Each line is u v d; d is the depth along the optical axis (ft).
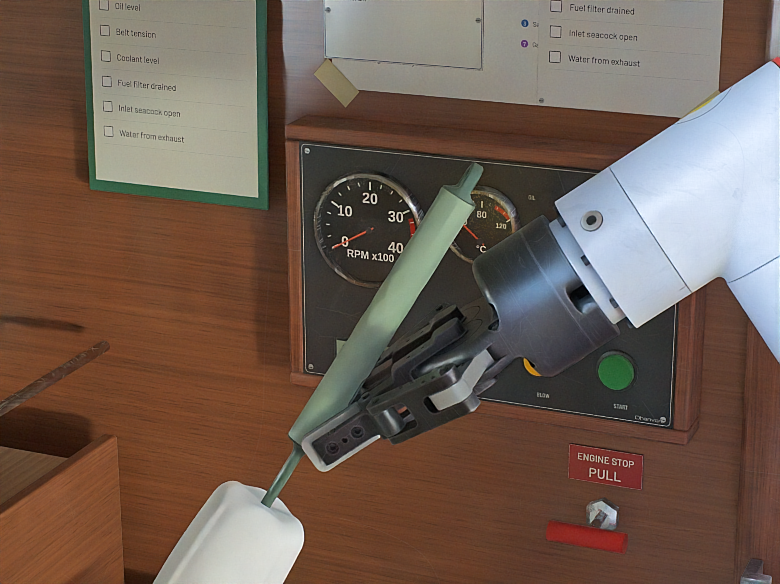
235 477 5.121
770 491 4.461
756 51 4.203
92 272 5.108
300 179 4.620
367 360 3.203
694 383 4.404
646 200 3.028
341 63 4.616
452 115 4.544
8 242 5.191
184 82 4.749
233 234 4.893
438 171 4.463
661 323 4.351
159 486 5.233
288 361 4.941
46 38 4.944
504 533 4.833
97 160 4.916
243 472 5.105
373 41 4.562
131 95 4.821
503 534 4.835
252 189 4.753
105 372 5.191
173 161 4.824
